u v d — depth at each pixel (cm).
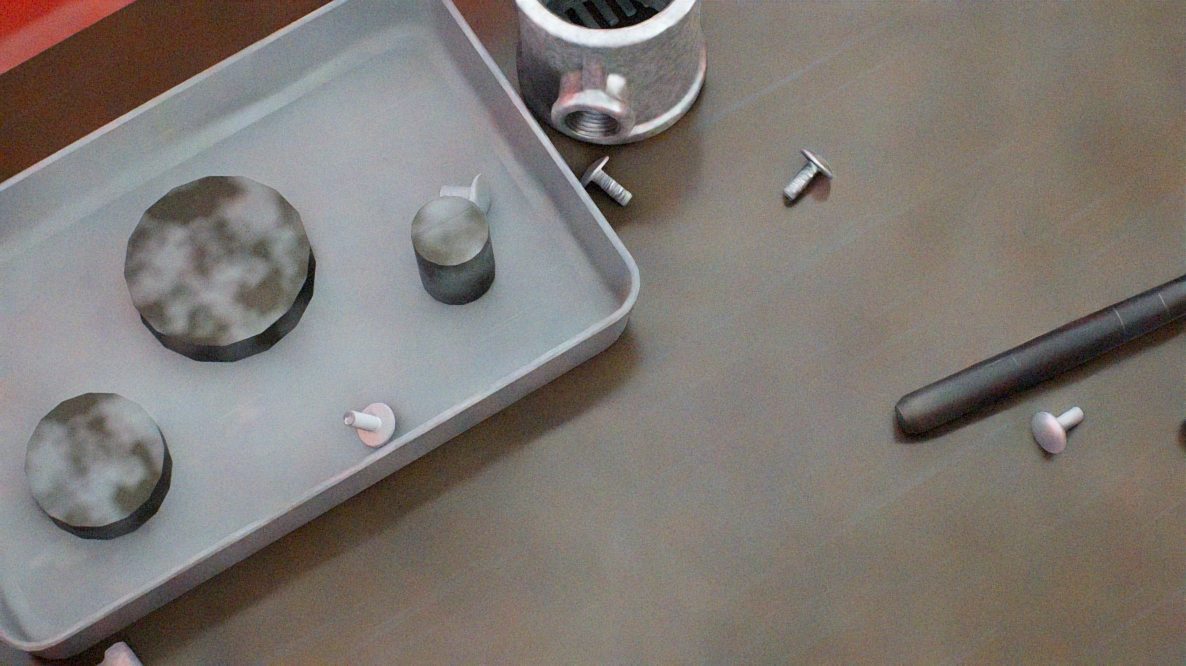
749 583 79.7
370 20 88.1
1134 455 81.4
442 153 86.9
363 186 86.4
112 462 80.2
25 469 80.1
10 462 81.8
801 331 83.8
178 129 86.5
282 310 82.5
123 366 83.4
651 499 81.2
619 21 89.6
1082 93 87.8
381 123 87.5
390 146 87.1
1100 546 80.0
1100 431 81.8
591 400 82.8
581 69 82.4
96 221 86.0
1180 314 82.4
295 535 80.8
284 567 80.3
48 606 79.5
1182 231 85.2
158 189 86.5
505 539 80.6
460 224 81.7
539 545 80.5
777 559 80.1
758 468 81.6
